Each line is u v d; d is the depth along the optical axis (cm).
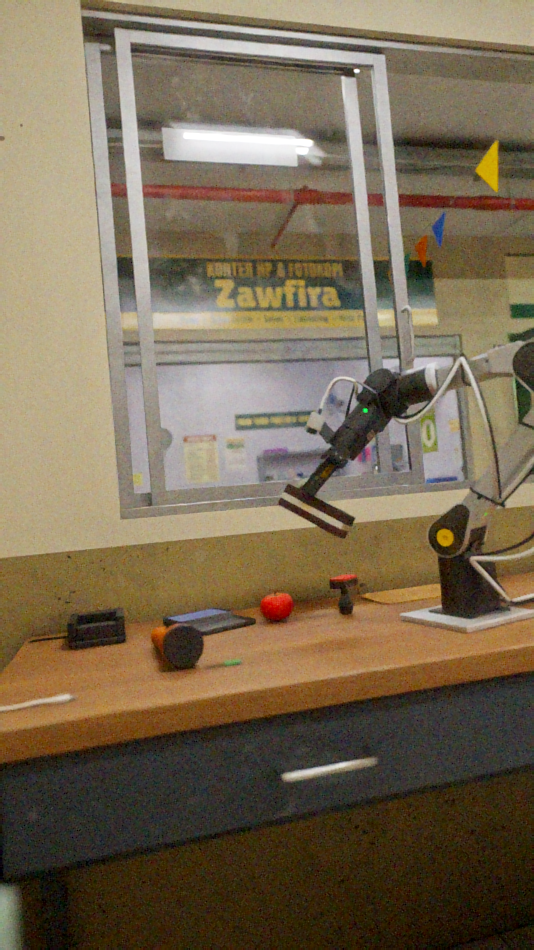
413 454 137.9
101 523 117.5
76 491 116.8
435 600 113.8
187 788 67.9
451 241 495.5
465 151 356.4
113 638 100.0
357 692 72.6
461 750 75.9
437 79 304.7
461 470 533.8
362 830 125.7
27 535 114.3
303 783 71.0
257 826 70.9
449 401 544.6
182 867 117.0
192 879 117.3
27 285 117.1
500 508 138.0
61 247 119.1
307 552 126.8
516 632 85.0
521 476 87.5
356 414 102.2
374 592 128.5
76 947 111.8
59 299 118.4
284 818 71.6
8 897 27.2
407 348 139.2
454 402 536.7
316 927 122.3
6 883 64.4
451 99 321.4
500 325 501.2
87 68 129.2
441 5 142.7
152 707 67.0
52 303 118.0
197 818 68.0
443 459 561.9
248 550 123.9
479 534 96.4
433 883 128.6
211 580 121.7
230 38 134.2
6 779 63.8
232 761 69.3
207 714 68.4
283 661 80.2
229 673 76.7
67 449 116.9
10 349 115.7
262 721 70.4
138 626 113.4
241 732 69.7
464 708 76.4
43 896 107.5
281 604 104.9
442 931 128.4
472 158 358.5
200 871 117.7
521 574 136.0
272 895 120.6
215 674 76.8
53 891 107.9
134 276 125.7
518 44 147.0
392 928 125.9
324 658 79.9
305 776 67.6
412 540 132.5
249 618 107.6
